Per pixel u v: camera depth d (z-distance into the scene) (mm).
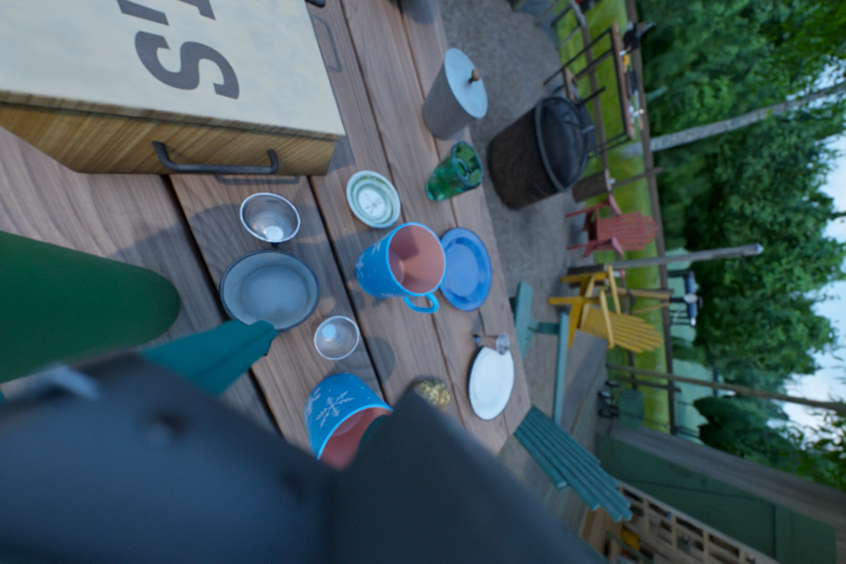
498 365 544
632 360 4444
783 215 18994
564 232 3033
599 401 3805
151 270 197
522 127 1585
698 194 22849
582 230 3495
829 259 17625
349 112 329
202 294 218
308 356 279
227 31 167
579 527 2925
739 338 19981
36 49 113
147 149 171
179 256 209
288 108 193
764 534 2213
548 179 1625
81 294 104
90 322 109
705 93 15951
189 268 213
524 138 1570
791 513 2075
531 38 2726
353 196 315
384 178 337
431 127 425
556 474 726
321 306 292
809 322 17345
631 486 3169
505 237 1993
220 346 53
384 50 377
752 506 2271
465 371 468
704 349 26146
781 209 19465
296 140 216
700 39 18314
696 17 18001
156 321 171
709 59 19540
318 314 289
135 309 142
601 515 3650
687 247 30585
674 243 25352
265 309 250
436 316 423
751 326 19382
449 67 339
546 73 2996
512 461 1894
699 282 24211
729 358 24540
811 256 17785
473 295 485
